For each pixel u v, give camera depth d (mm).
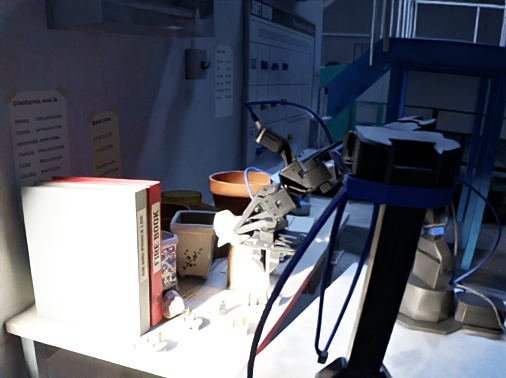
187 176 1832
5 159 1051
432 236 940
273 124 2515
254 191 1443
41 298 1166
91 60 1190
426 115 4611
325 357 571
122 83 1330
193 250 1274
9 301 1192
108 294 1057
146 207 958
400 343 948
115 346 1052
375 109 4881
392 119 3476
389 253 445
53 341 1126
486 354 893
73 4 964
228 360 978
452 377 835
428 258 981
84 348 1082
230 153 2146
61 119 1162
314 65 3119
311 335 995
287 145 723
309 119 3194
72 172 1259
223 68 1866
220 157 2059
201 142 1863
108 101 1300
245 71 2040
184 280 1335
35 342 1207
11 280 1178
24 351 1234
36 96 1068
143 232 971
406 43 3094
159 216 1011
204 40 1672
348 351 546
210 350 1015
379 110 4860
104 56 1228
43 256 1097
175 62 1541
